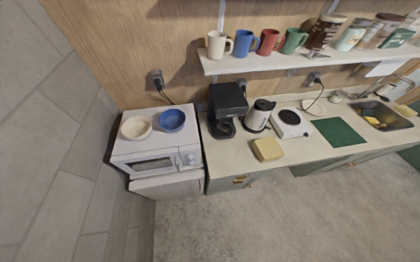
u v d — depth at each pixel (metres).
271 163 0.809
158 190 0.896
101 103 0.734
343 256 1.193
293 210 1.405
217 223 1.326
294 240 1.255
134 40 0.607
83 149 0.572
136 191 0.813
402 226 1.335
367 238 1.273
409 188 1.560
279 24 0.660
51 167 0.435
